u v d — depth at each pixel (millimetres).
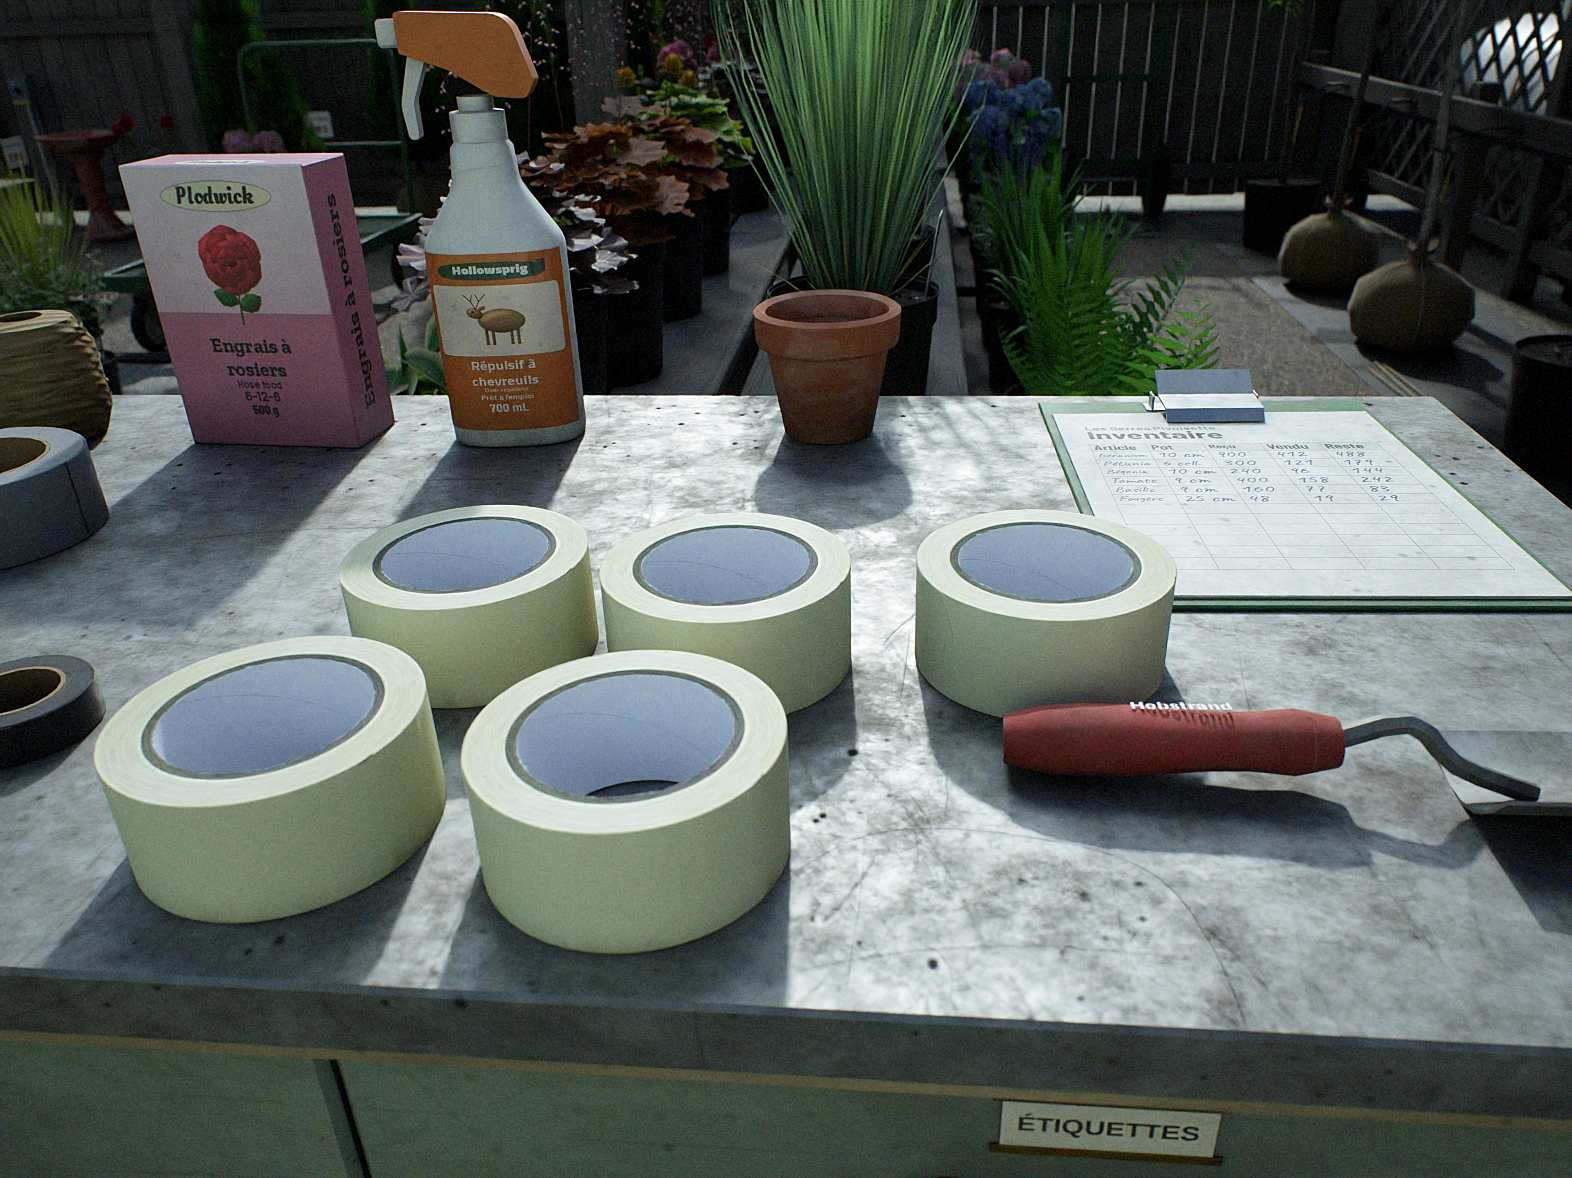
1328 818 442
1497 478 725
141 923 410
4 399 819
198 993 388
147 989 390
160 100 6822
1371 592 589
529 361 796
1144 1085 367
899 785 468
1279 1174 424
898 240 1077
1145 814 447
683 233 1665
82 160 6433
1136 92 6322
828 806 457
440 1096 447
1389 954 381
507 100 6029
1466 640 554
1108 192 6567
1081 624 480
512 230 761
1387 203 6495
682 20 6369
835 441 808
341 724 483
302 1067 447
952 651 511
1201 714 454
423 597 515
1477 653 544
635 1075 388
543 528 577
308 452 829
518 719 427
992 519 571
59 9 6644
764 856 406
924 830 443
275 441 841
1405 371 3825
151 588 644
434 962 390
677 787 388
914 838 439
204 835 391
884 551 659
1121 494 708
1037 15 6198
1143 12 6146
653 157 1355
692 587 580
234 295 794
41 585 652
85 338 848
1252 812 446
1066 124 6427
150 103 6835
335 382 811
